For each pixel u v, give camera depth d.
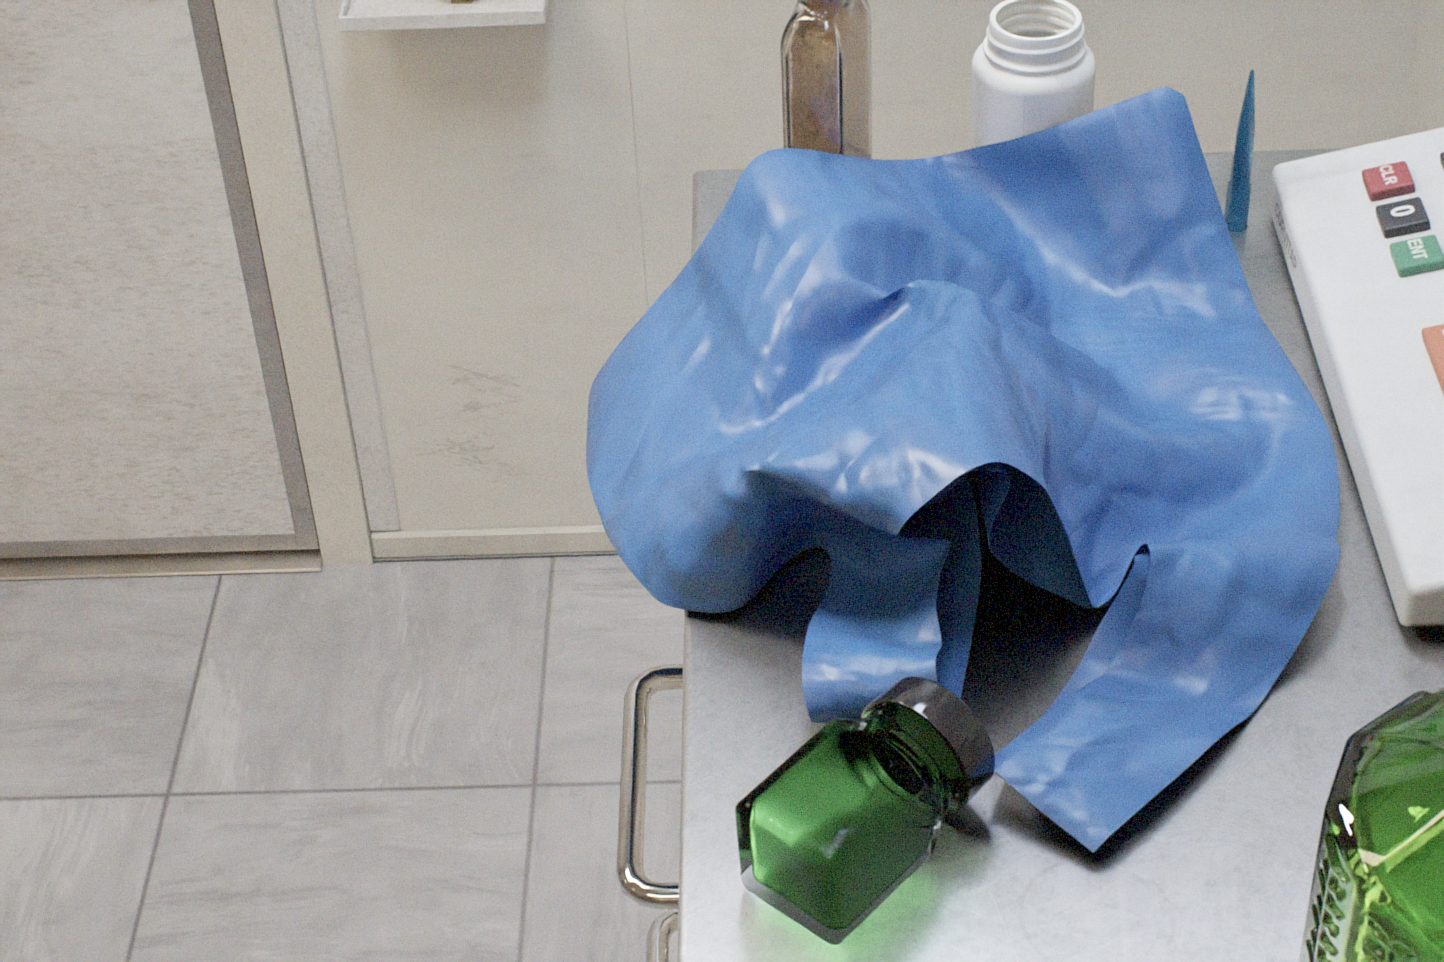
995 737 0.752
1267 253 0.947
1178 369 0.877
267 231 1.984
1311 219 0.922
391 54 1.893
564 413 2.116
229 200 1.976
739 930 0.697
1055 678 0.770
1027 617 0.793
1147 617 0.762
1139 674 0.762
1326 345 0.870
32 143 1.945
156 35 1.882
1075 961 0.683
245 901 1.907
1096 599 0.787
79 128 1.935
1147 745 0.731
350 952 1.862
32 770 2.029
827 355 0.873
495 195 1.974
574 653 2.109
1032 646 0.782
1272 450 0.845
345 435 2.119
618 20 1.872
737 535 0.779
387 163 1.956
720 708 0.767
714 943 0.694
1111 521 0.808
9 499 2.182
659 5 1.863
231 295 2.037
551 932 1.868
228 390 2.101
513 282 2.029
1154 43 1.880
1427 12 1.838
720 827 0.728
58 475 2.164
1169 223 0.923
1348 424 0.840
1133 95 1.910
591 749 2.018
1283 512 0.803
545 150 1.947
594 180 1.964
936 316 0.844
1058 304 0.920
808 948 0.691
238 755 2.032
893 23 1.871
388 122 1.932
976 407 0.756
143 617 2.171
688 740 0.757
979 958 0.685
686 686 0.776
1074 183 0.931
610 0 1.861
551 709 2.057
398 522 2.194
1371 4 1.857
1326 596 0.794
